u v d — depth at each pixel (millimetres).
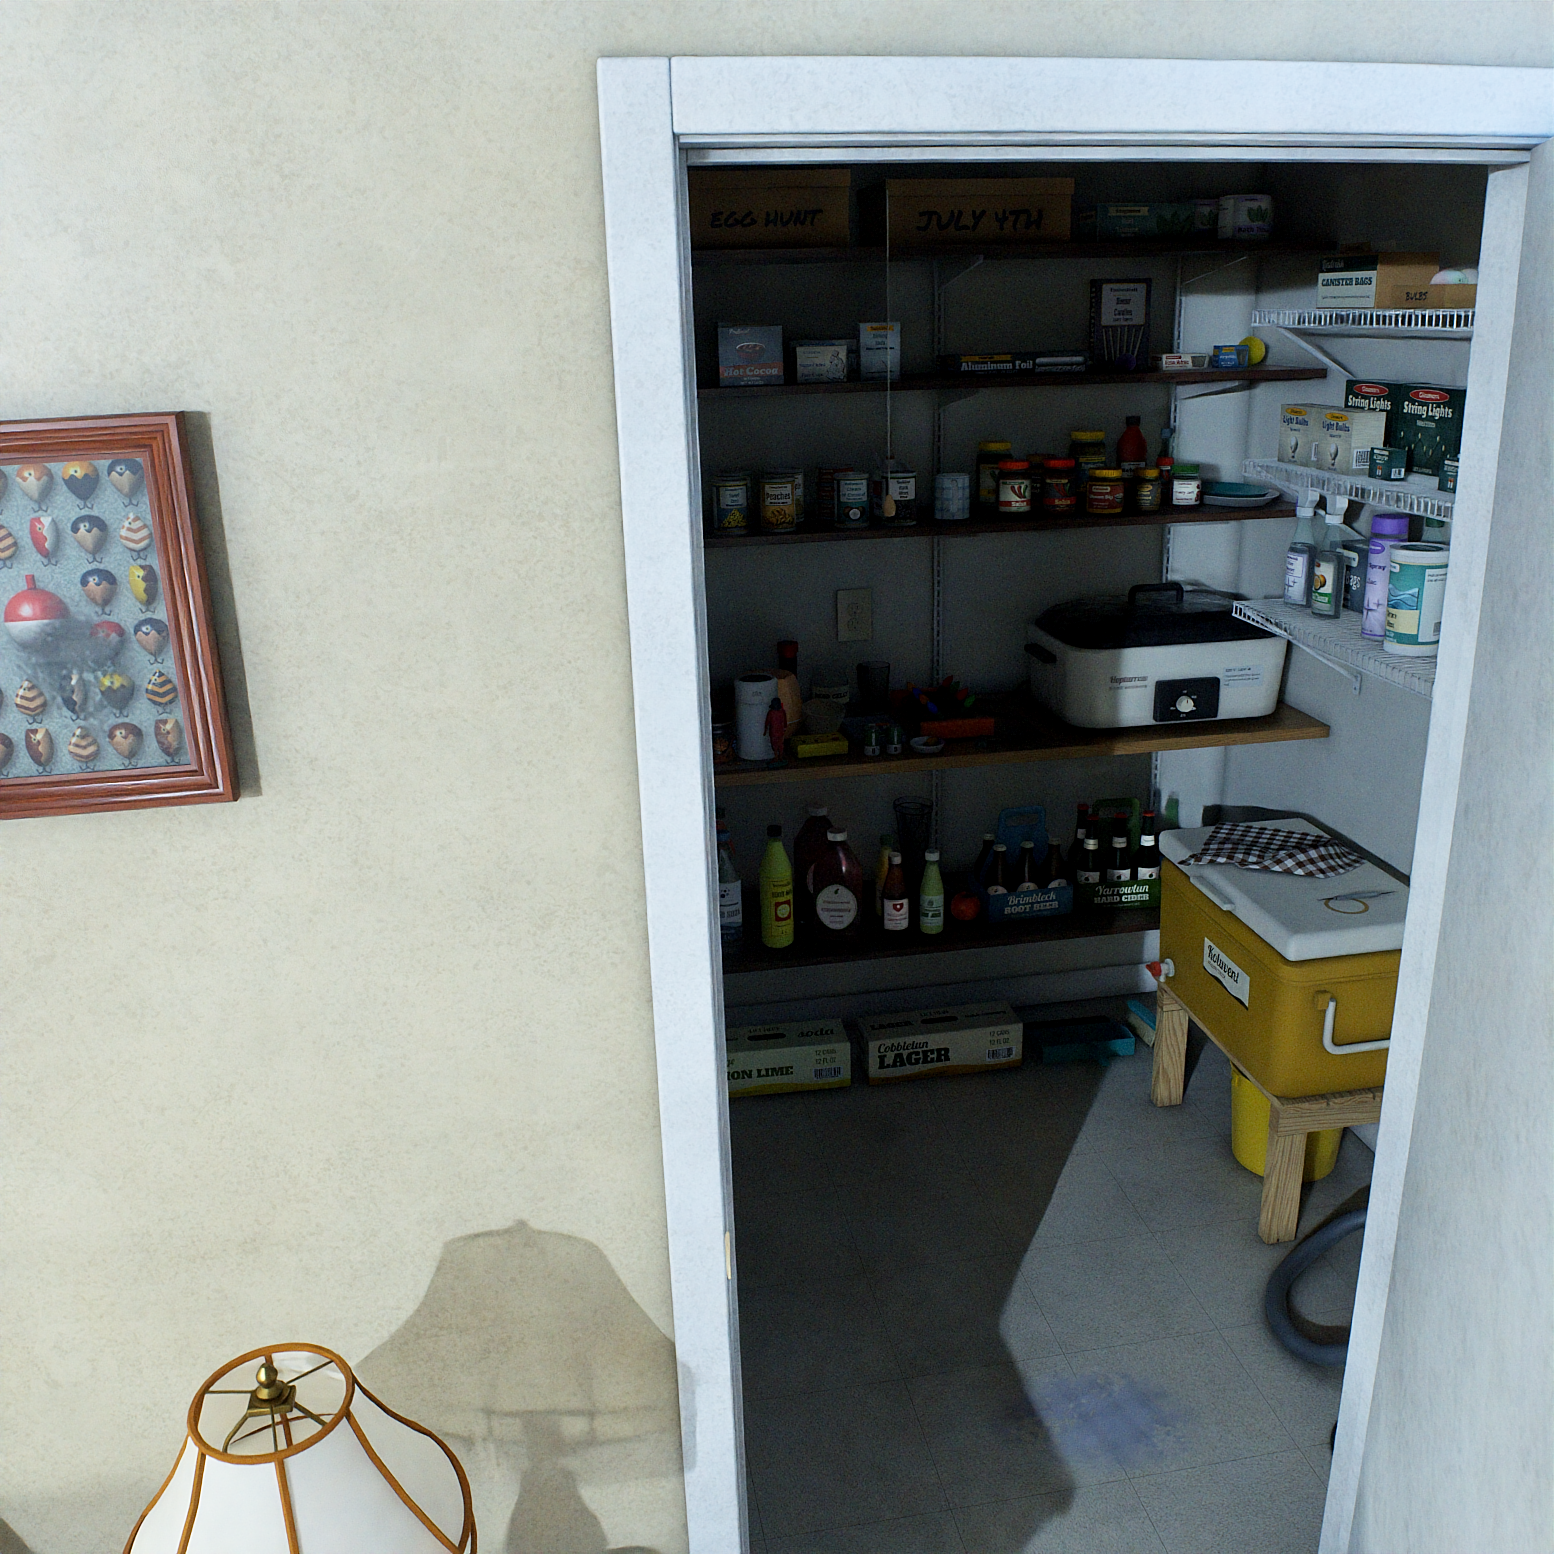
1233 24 1156
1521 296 1253
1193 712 3171
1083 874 3418
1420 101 1187
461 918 1283
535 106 1088
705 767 1278
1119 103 1147
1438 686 1513
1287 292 3235
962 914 3388
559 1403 1465
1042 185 2907
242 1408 1144
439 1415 1445
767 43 1102
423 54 1063
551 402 1159
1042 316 3313
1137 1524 2194
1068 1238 2894
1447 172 2625
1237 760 3678
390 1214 1363
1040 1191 3052
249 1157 1320
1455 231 2620
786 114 1108
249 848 1230
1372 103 1181
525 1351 1438
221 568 1154
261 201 1076
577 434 1170
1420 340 2759
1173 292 3347
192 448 1122
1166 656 3132
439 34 1061
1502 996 1127
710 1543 1540
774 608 3421
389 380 1132
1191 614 3178
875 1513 2235
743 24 1095
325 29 1047
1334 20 1168
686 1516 1541
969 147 1191
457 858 1265
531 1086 1346
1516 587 1196
